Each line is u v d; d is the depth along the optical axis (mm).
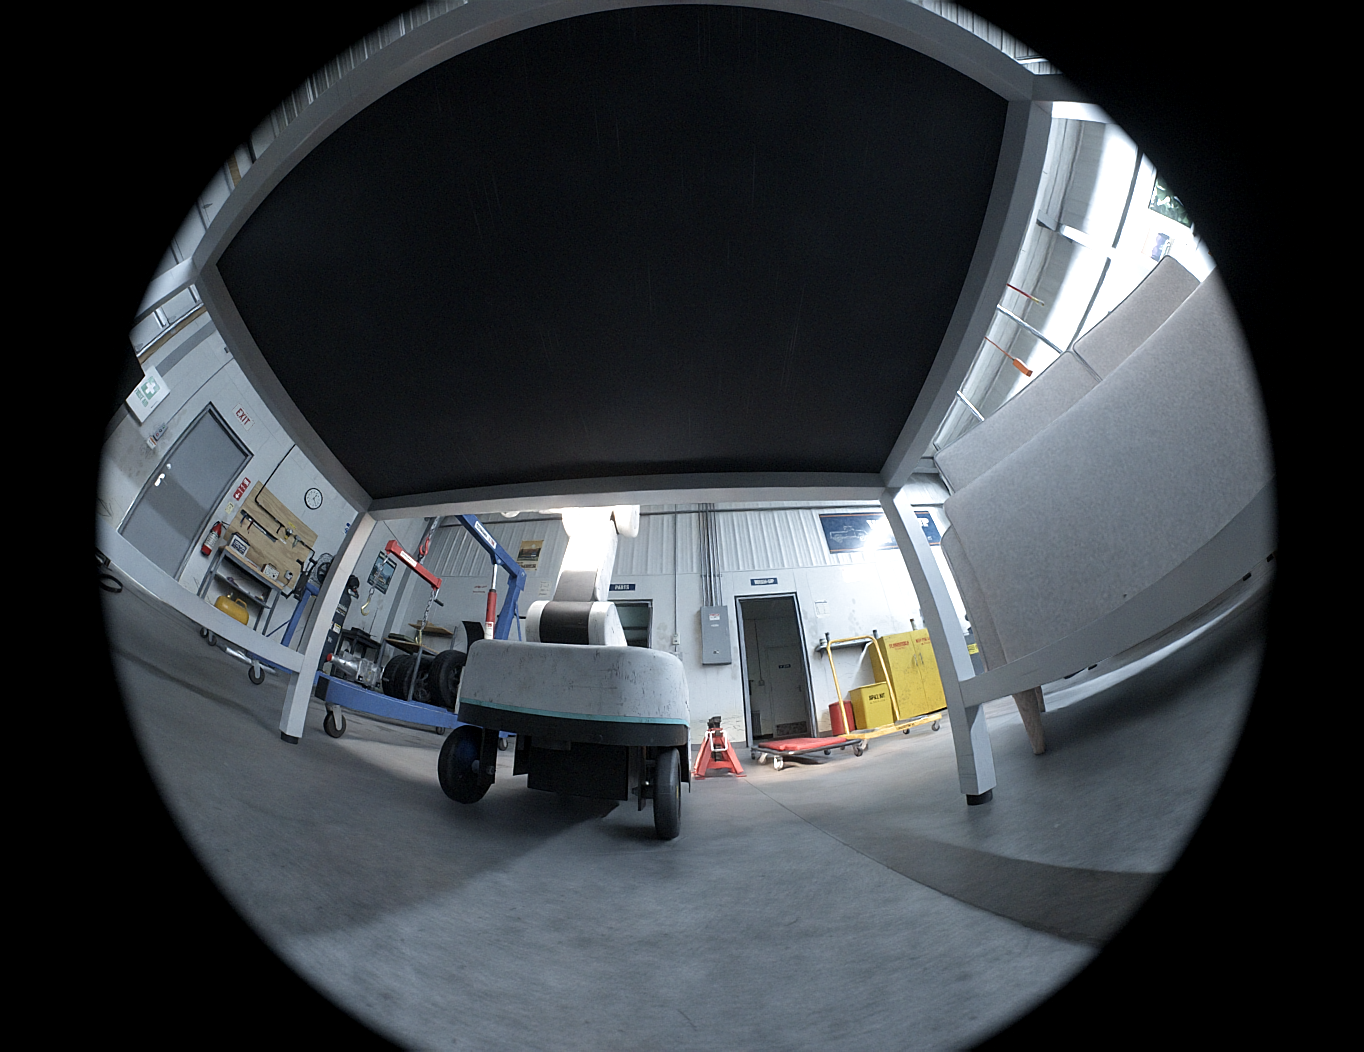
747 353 464
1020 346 3116
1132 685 310
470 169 196
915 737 1358
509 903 165
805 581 4556
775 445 623
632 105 168
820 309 395
